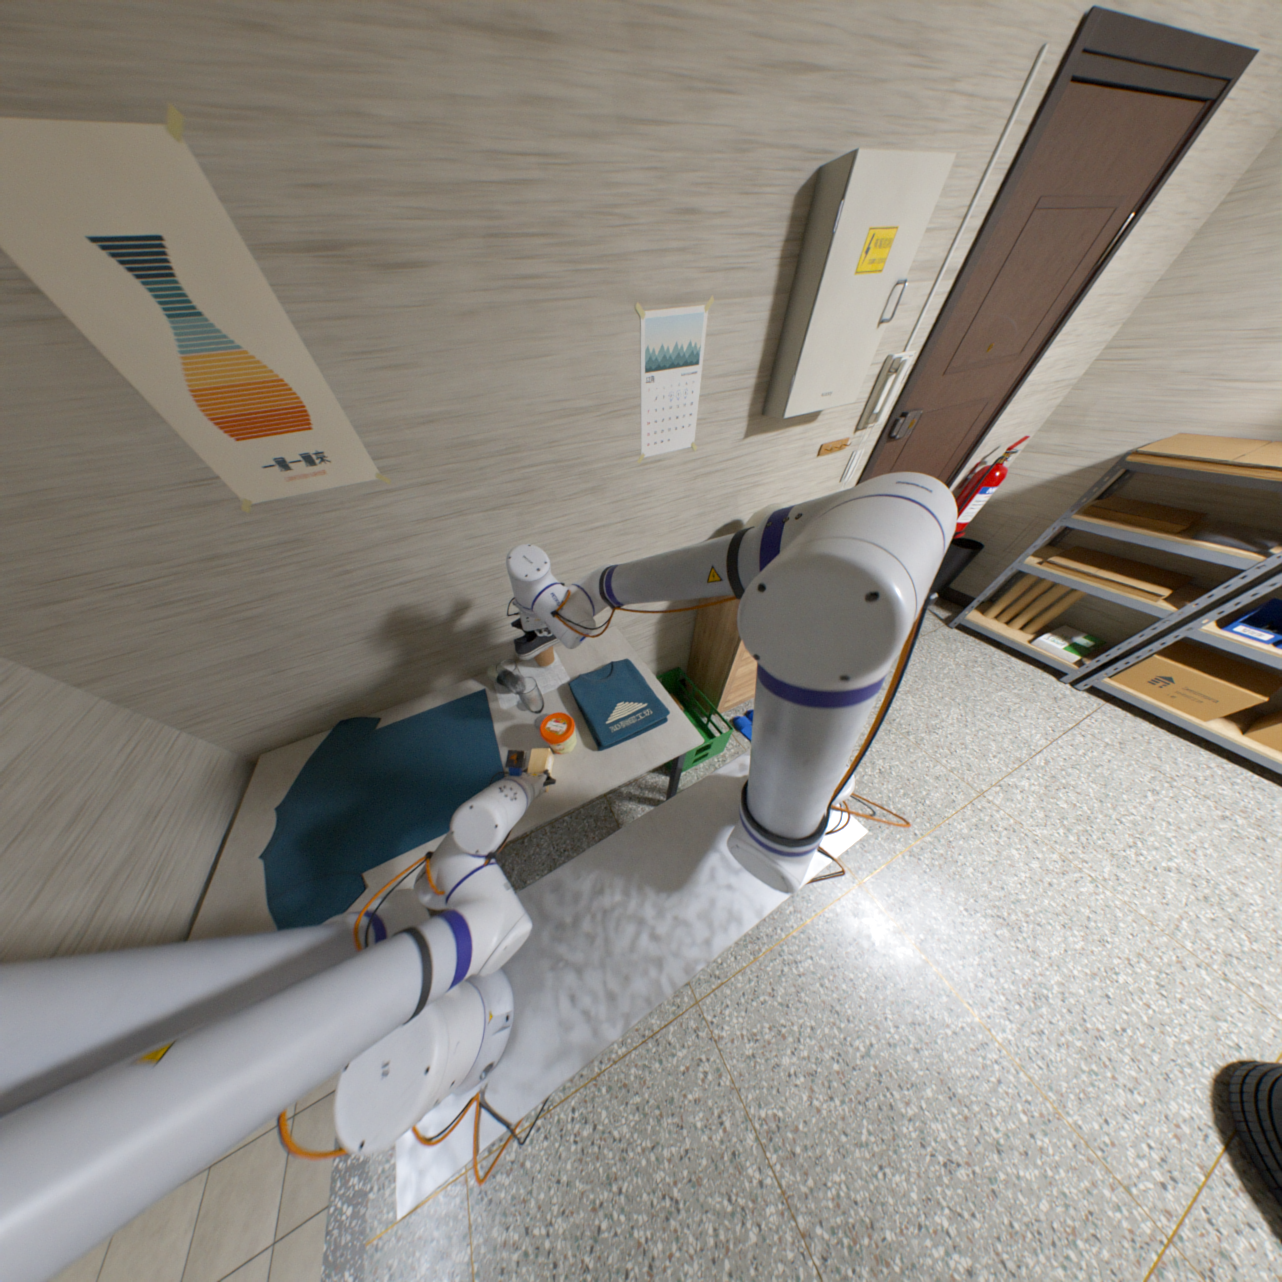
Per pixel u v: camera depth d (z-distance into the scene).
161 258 0.461
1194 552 1.395
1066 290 1.220
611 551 1.141
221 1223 0.902
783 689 0.328
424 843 0.833
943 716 1.809
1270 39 0.913
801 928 1.233
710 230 0.687
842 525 0.247
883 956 1.161
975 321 1.135
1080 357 1.539
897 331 1.035
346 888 0.773
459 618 1.064
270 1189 0.934
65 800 0.673
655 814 0.913
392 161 0.486
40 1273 0.172
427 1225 0.874
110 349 0.491
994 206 0.891
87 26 0.358
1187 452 1.302
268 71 0.410
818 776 0.396
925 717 1.815
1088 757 1.586
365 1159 0.955
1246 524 1.425
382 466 0.720
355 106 0.447
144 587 0.688
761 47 0.557
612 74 0.514
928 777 1.584
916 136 0.726
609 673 1.164
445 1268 0.830
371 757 1.030
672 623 1.591
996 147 0.805
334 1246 0.864
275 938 0.409
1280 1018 0.992
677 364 0.831
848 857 1.380
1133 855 1.302
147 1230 0.904
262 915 0.753
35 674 0.703
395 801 0.918
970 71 0.691
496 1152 0.944
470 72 0.465
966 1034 1.022
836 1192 0.857
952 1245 0.796
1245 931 1.127
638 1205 0.868
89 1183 0.185
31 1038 0.236
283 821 0.907
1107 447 1.656
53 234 0.421
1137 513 1.515
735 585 0.461
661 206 0.633
